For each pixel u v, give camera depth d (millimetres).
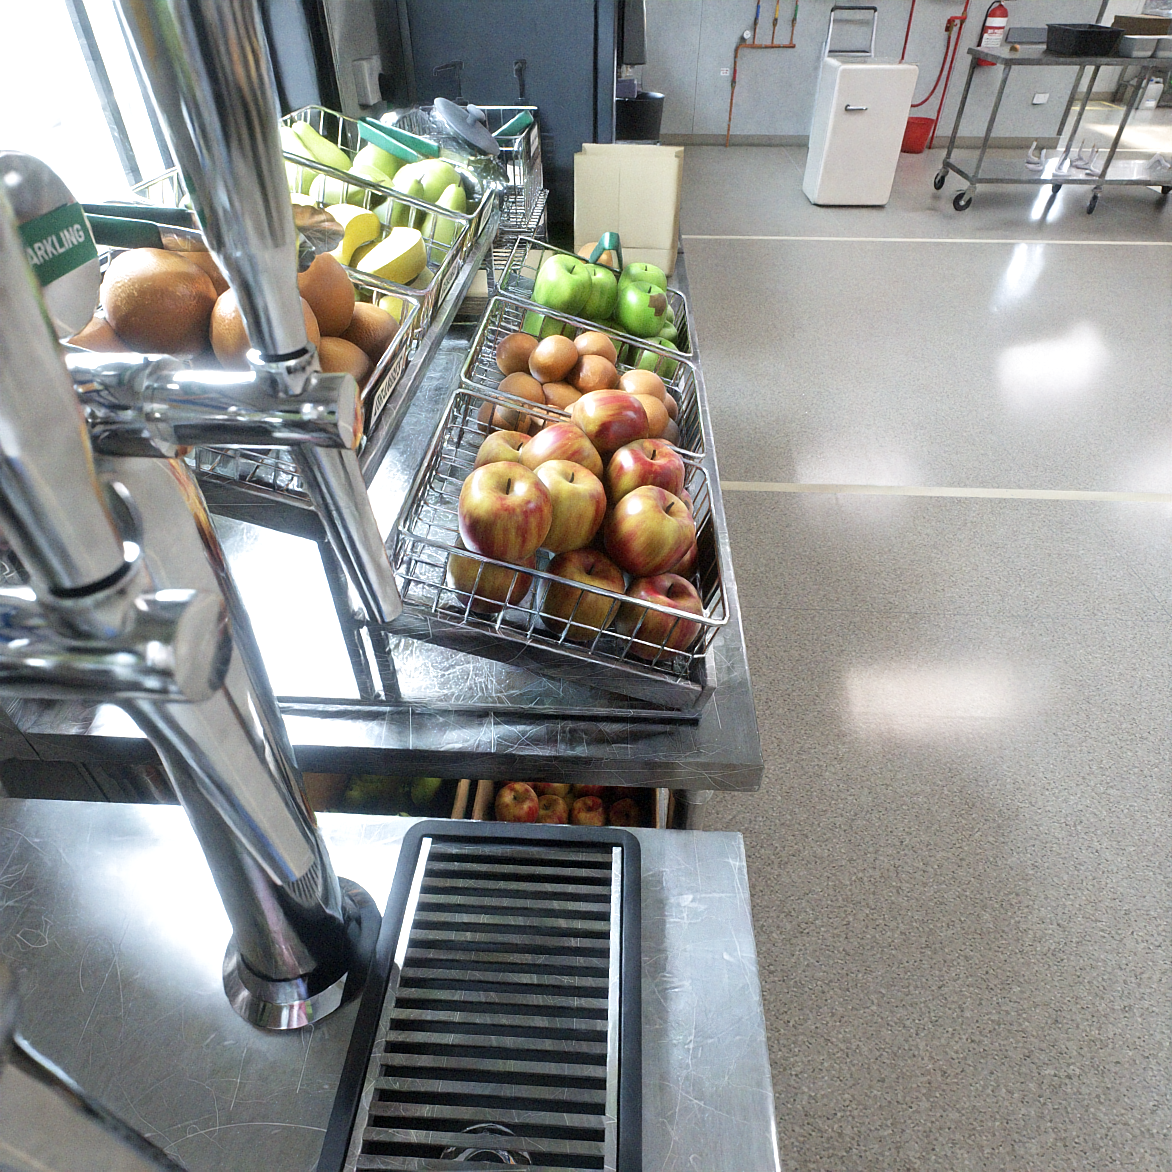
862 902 1471
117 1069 457
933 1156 1161
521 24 1567
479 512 551
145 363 240
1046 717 1826
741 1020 477
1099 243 4770
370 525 276
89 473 139
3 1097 116
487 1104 439
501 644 611
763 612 2116
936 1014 1316
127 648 154
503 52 1600
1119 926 1435
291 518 541
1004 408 3057
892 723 1812
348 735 651
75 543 141
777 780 1688
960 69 6686
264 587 803
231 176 194
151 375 240
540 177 1572
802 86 6828
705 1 6478
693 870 555
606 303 1026
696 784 651
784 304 3958
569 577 614
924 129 6742
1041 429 2923
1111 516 2473
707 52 6705
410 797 1286
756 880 1507
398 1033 447
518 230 1358
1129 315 3834
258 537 871
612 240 949
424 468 631
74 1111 131
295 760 417
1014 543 2361
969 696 1877
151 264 516
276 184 203
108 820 588
